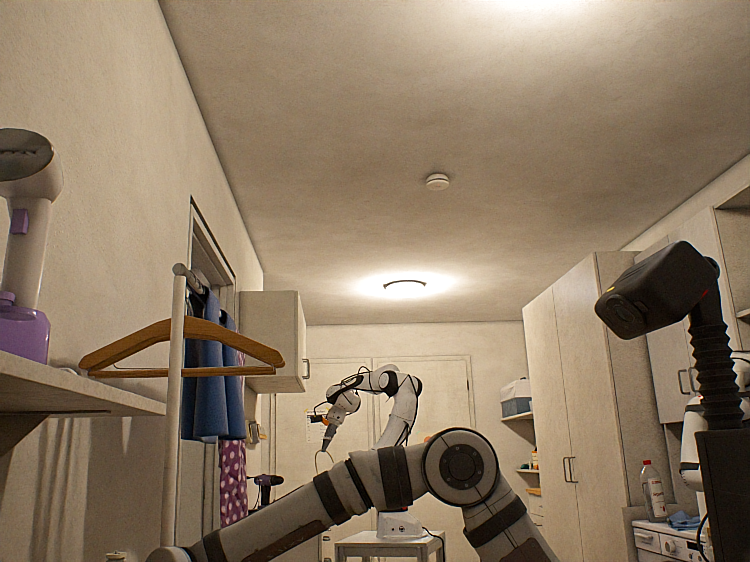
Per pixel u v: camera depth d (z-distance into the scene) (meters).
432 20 1.793
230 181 2.784
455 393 5.709
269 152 2.535
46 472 0.981
